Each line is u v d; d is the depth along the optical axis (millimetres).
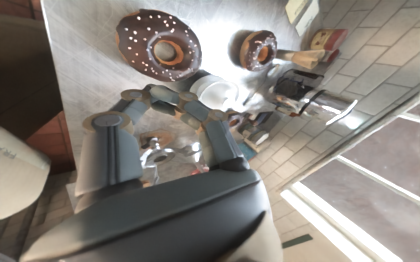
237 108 415
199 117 82
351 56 491
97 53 139
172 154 247
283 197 689
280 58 324
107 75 157
